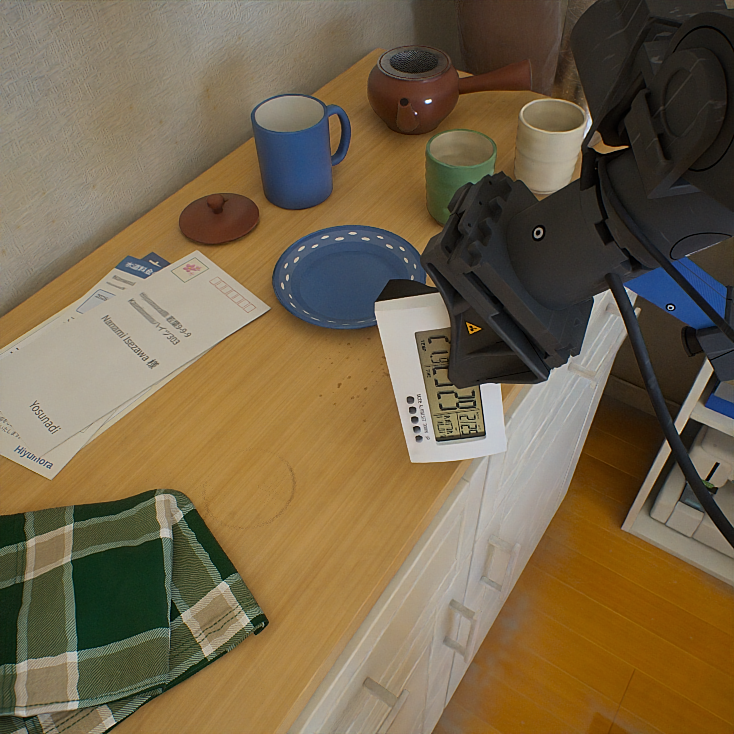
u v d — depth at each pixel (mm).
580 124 727
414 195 772
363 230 704
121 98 705
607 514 1456
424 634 686
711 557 1372
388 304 426
